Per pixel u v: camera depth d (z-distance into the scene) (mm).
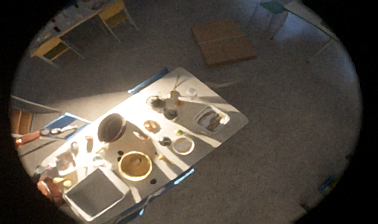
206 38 2026
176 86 1232
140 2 2600
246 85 1862
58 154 1131
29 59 2443
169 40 2198
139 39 2261
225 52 1924
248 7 2323
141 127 1146
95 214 926
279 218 1345
